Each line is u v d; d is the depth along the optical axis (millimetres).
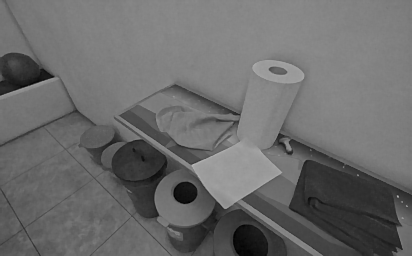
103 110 1716
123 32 929
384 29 388
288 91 447
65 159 1782
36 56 2158
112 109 1565
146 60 933
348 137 541
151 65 930
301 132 623
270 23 510
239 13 546
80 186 1590
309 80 525
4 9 1825
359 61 438
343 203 452
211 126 641
